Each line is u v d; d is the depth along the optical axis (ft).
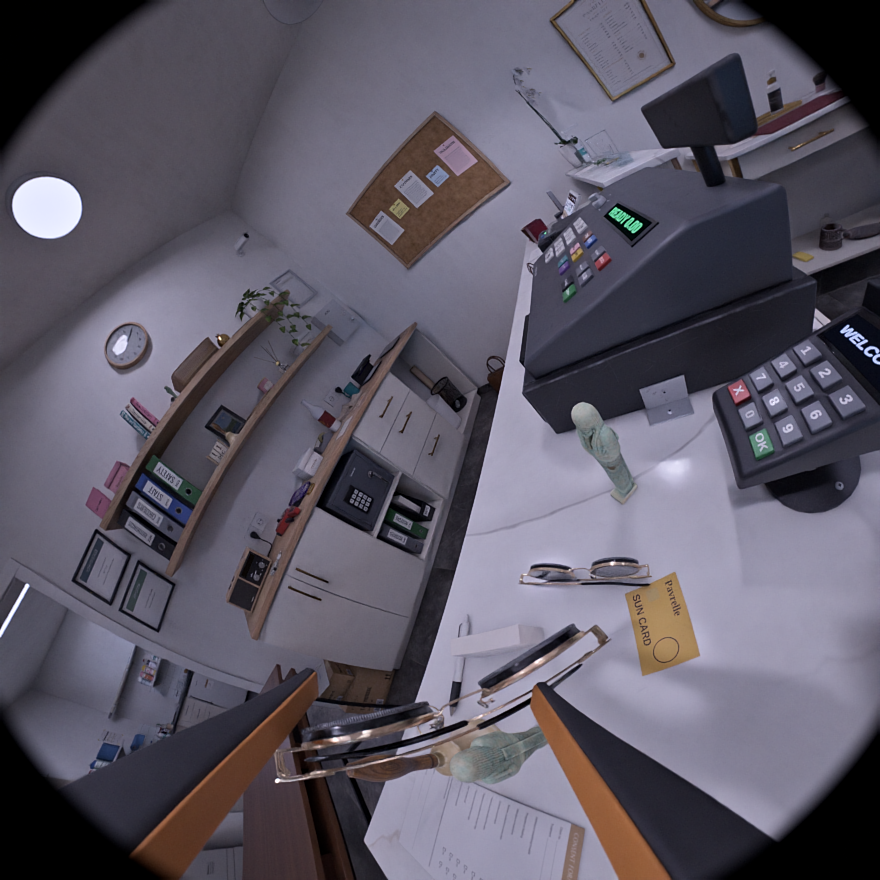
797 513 0.348
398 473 5.352
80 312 2.024
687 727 0.272
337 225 4.977
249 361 4.802
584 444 0.727
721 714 0.237
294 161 3.618
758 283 0.428
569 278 1.013
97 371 2.375
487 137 2.956
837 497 0.252
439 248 5.072
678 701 0.339
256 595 3.263
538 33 1.198
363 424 4.986
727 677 0.287
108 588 1.881
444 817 0.384
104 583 1.856
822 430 0.219
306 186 4.166
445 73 2.013
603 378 0.954
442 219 4.487
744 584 0.398
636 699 0.424
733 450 0.429
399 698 3.686
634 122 1.889
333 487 4.559
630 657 0.529
